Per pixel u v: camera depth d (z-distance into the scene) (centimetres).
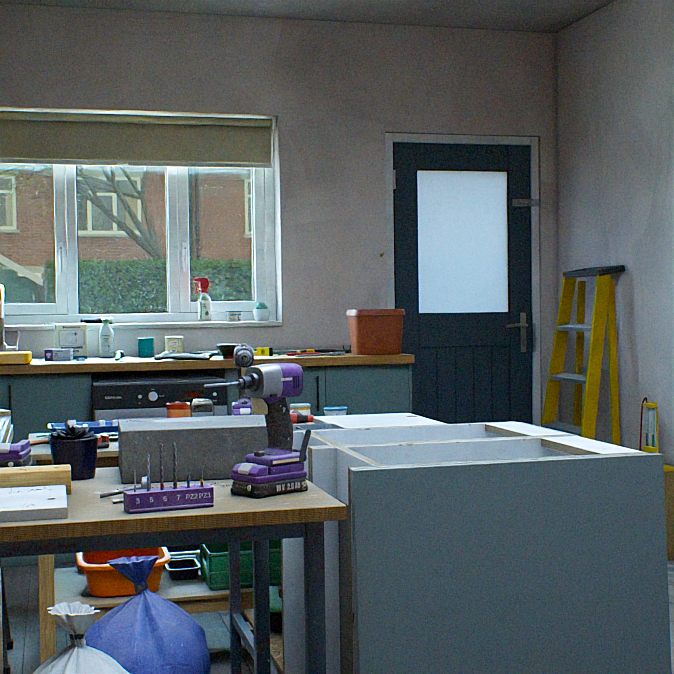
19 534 166.4
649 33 518.6
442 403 605.0
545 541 192.6
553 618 192.4
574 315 598.8
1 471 192.5
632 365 540.1
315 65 579.1
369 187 588.1
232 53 567.9
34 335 546.1
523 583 191.3
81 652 272.5
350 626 188.3
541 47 611.4
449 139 601.0
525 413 616.3
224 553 349.8
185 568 363.4
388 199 593.0
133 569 307.8
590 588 194.4
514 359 613.9
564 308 578.0
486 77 603.5
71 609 276.7
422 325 599.7
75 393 495.3
